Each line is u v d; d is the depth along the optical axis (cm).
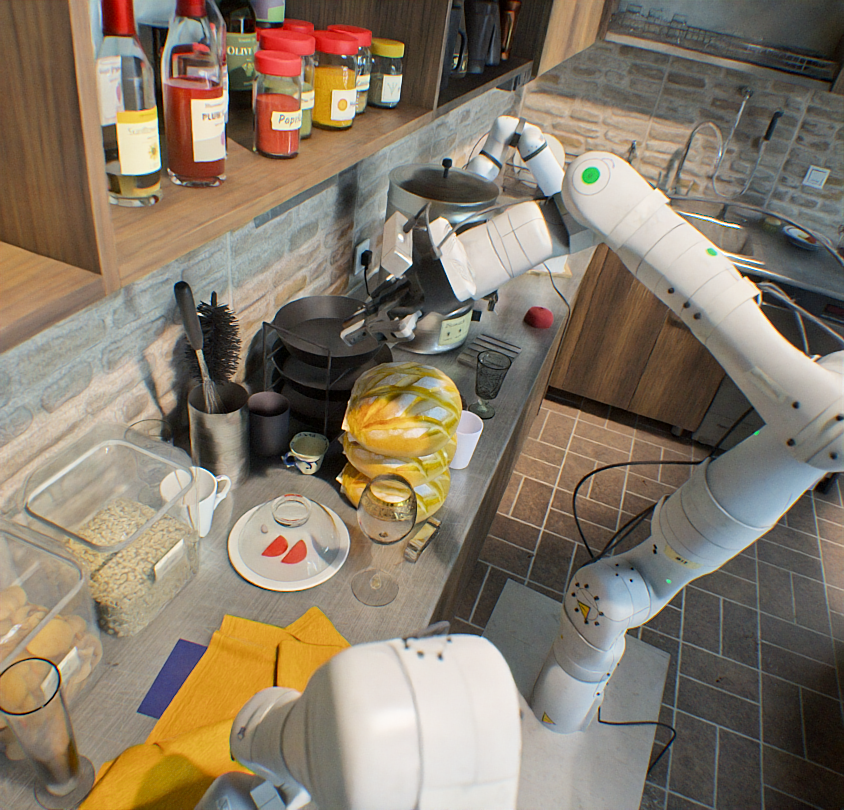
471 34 147.9
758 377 59.4
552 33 183.6
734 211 306.1
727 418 295.6
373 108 113.7
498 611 120.8
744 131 288.5
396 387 114.5
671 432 317.5
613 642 90.2
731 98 284.0
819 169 283.2
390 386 114.6
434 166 167.0
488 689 34.9
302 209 153.0
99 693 91.5
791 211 296.8
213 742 85.8
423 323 168.2
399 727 32.3
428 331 169.6
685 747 191.4
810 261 273.4
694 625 228.0
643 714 108.2
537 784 97.0
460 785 33.0
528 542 248.5
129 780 80.0
